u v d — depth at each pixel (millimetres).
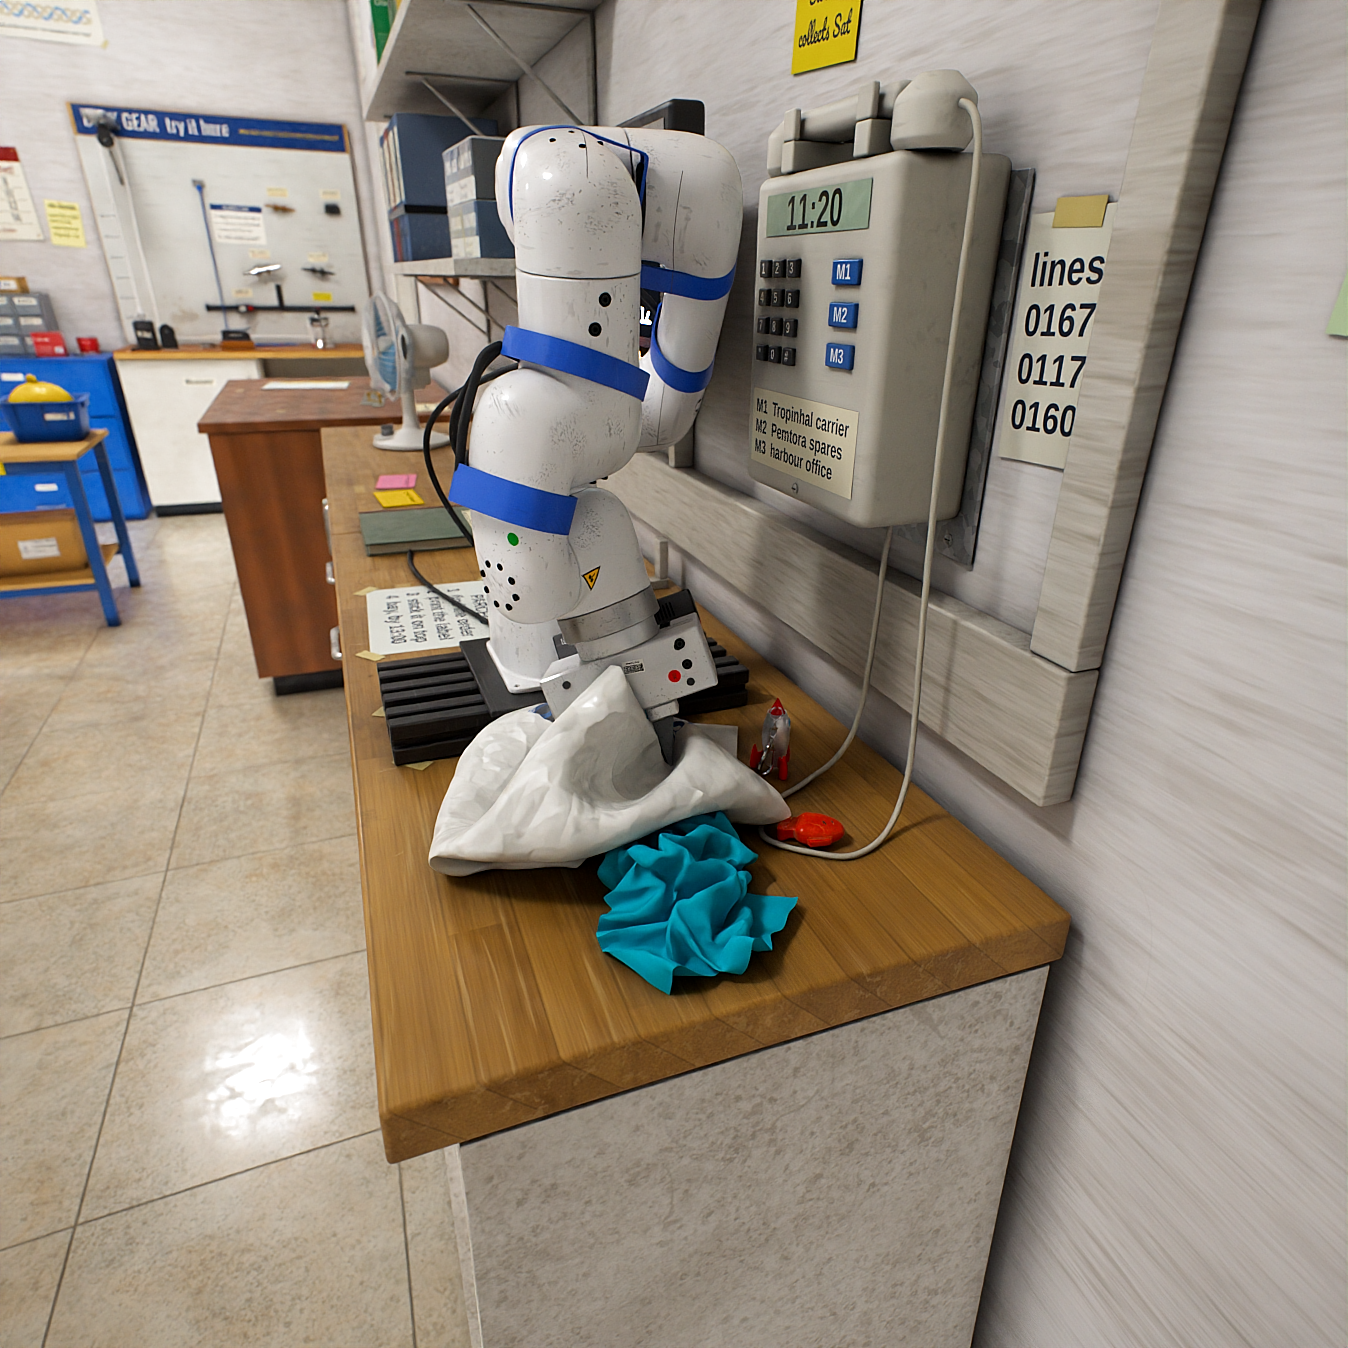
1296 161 425
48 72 4614
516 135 581
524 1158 512
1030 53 561
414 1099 471
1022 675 596
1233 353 463
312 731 2751
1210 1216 557
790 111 658
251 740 2698
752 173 913
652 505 1258
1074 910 625
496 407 545
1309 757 455
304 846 2199
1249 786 488
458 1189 1255
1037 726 589
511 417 542
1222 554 483
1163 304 475
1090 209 529
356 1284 1259
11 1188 1398
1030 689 591
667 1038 516
